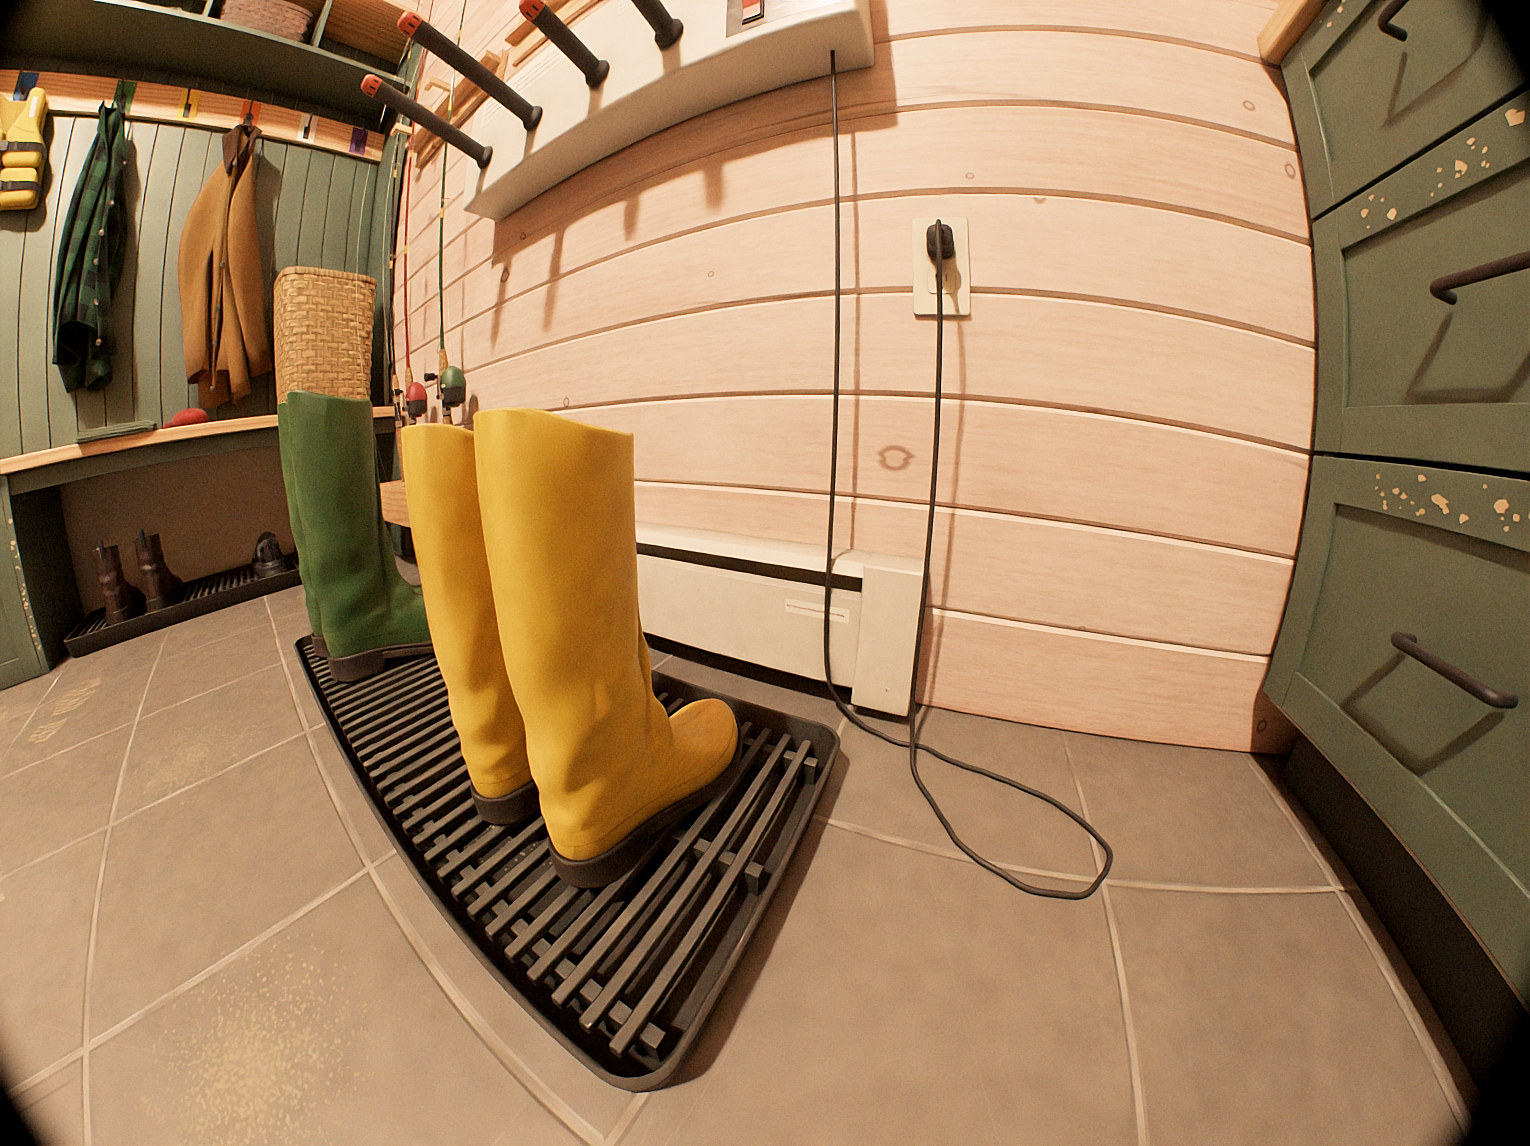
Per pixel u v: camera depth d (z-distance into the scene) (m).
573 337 0.714
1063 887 0.262
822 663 0.533
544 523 0.200
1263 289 0.242
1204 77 0.199
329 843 0.254
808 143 0.462
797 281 0.515
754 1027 0.198
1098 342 0.366
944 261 0.423
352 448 0.423
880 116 0.412
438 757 0.363
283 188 0.735
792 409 0.555
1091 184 0.322
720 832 0.320
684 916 0.273
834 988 0.221
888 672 0.493
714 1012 0.207
